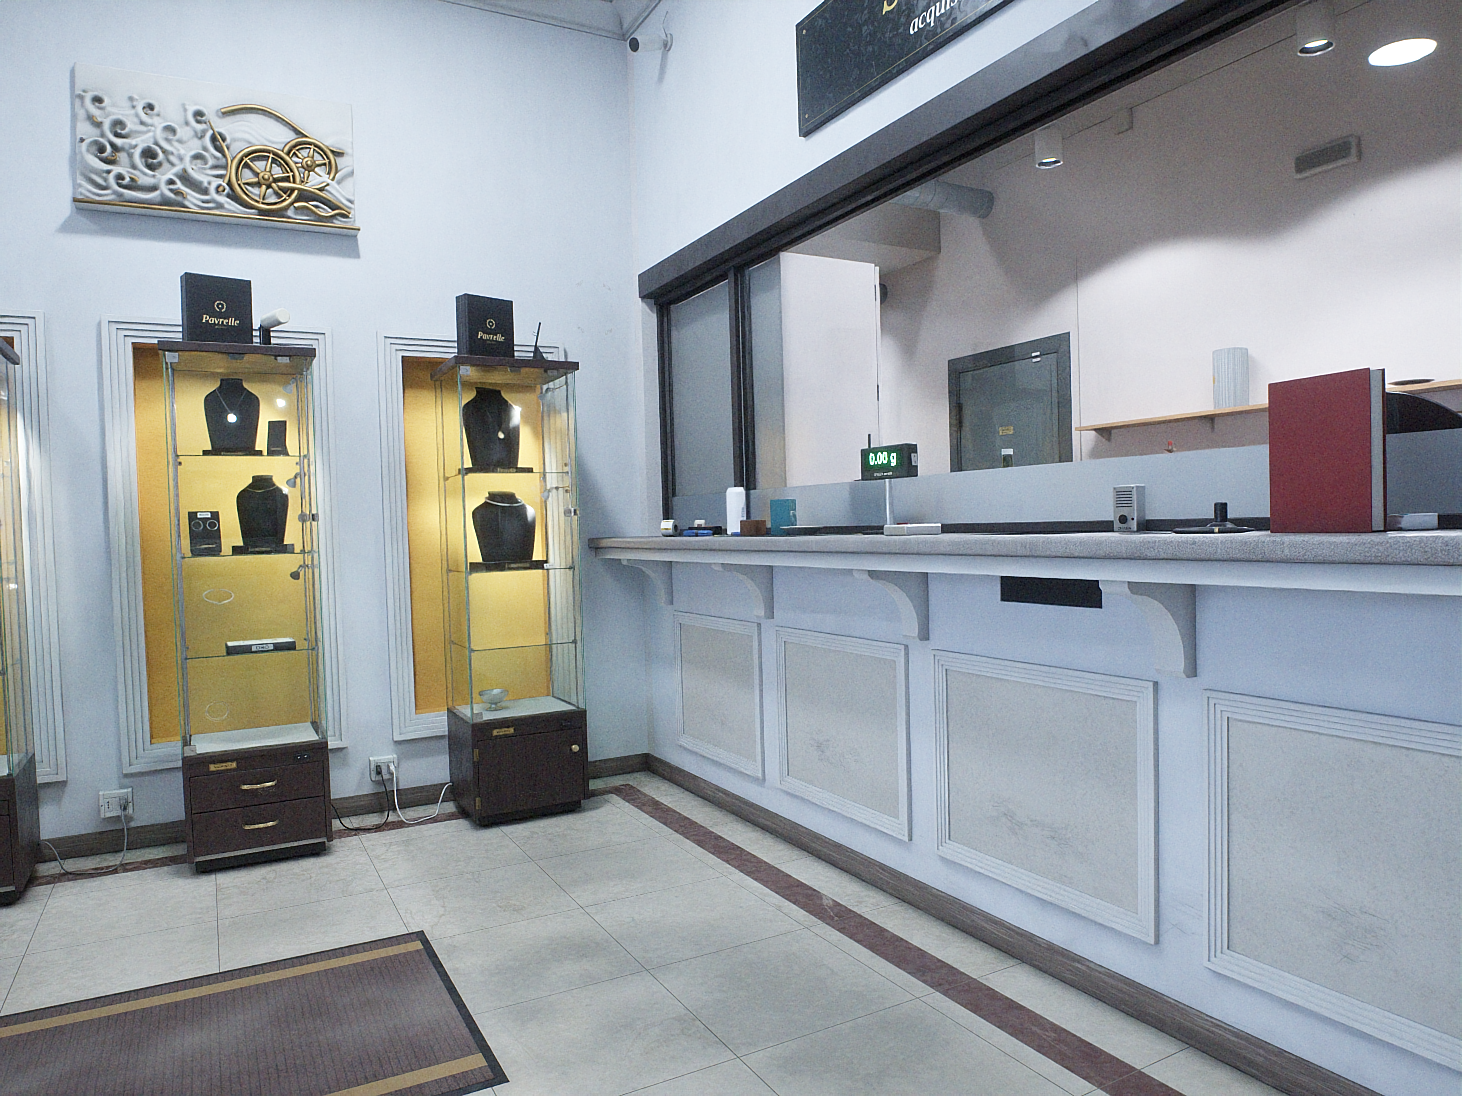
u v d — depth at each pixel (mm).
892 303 7378
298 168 3421
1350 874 1591
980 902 2387
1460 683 1438
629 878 2876
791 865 2948
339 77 3528
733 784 3499
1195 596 1831
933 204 6208
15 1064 1882
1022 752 2243
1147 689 1920
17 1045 1955
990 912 2357
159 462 3338
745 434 3556
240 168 3312
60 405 3130
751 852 3076
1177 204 5200
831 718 2928
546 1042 1956
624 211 4080
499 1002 2130
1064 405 5946
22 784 2816
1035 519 2335
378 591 3626
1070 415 5908
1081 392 5835
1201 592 1821
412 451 3752
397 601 3633
